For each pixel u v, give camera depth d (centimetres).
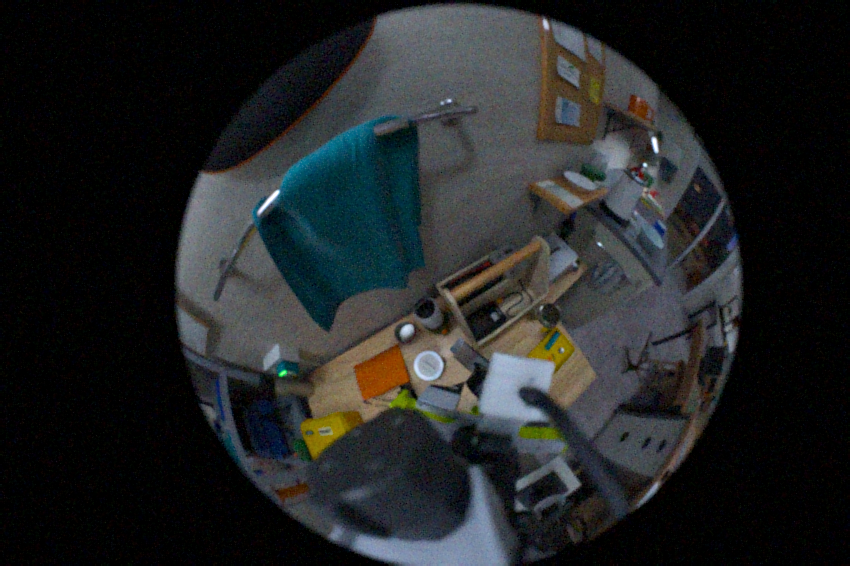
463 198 29.5
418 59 5.1
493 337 42.7
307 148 8.5
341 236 13.3
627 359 81.6
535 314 35.8
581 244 64.7
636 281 41.7
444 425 10.9
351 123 9.6
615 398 72.9
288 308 21.9
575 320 94.4
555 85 10.3
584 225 57.4
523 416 6.4
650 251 35.6
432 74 7.9
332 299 18.7
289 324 24.3
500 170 27.5
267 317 18.4
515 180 31.7
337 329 37.4
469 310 41.9
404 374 39.7
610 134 25.6
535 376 7.1
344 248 15.0
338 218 11.7
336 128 9.0
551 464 21.9
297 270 12.7
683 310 78.3
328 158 7.3
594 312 74.5
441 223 31.9
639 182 25.4
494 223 41.1
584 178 32.6
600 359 93.3
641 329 93.4
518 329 44.3
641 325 95.2
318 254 14.7
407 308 50.7
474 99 13.1
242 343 13.9
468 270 44.3
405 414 5.5
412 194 16.8
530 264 41.7
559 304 104.9
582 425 70.8
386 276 22.0
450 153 20.3
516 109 16.0
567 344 39.7
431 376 38.0
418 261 24.9
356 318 39.2
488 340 40.8
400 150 12.2
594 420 69.7
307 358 37.1
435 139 17.2
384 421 5.4
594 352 97.3
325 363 45.7
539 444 8.8
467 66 7.6
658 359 71.4
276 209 7.8
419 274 41.1
